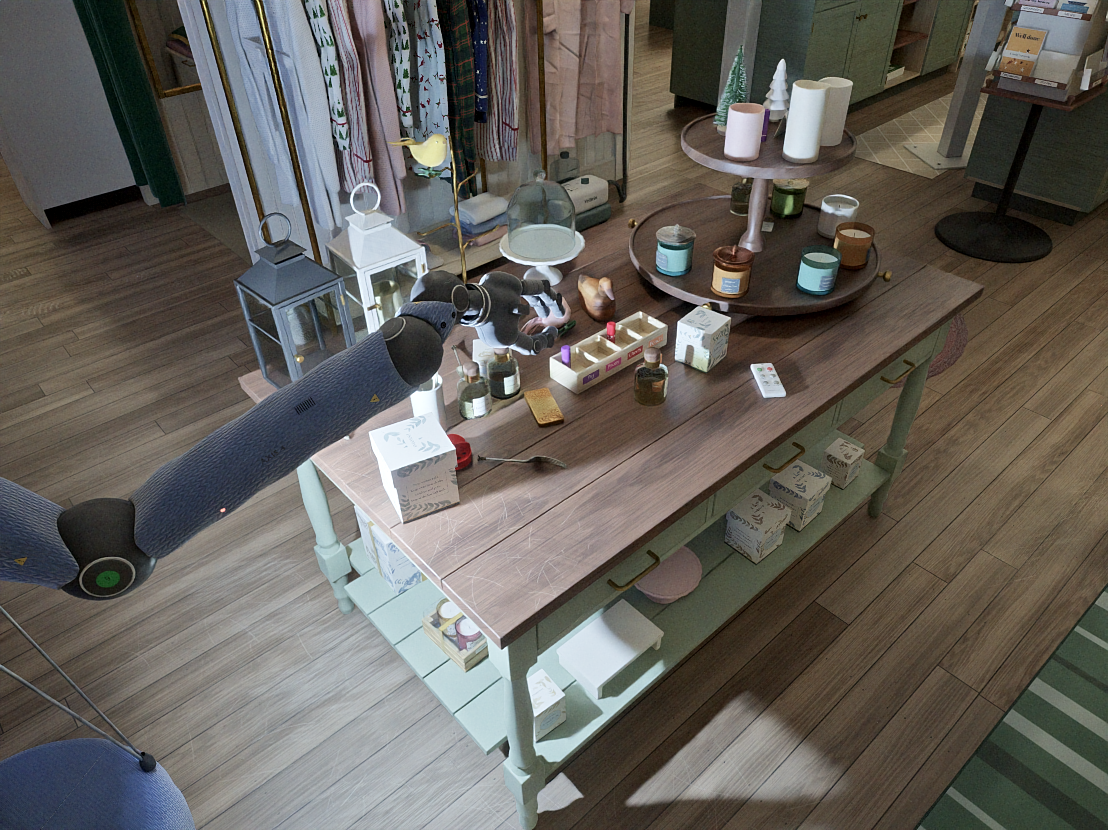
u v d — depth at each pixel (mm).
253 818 1742
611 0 3413
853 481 2240
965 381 2928
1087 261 3617
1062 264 3600
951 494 2473
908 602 2155
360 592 1971
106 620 2167
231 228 4076
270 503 2508
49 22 3742
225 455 927
